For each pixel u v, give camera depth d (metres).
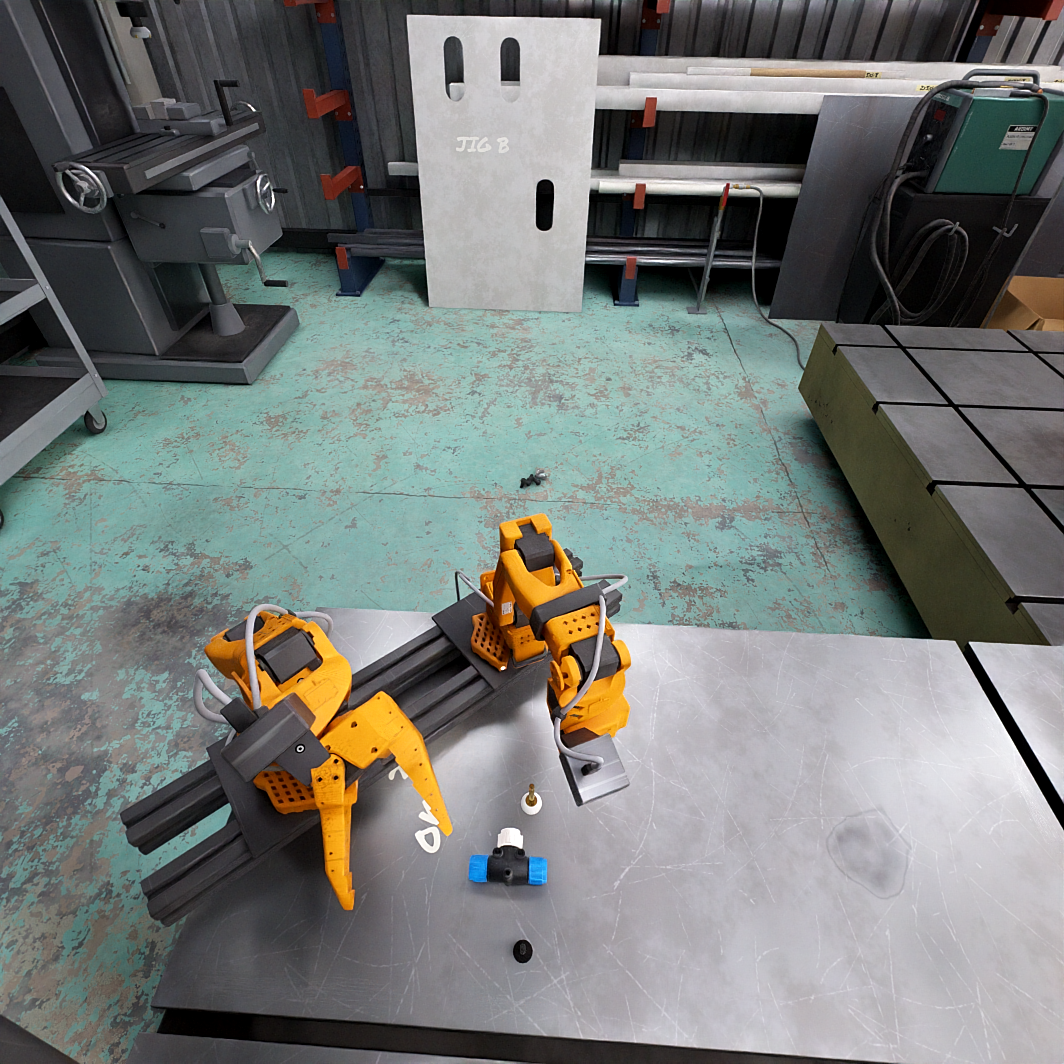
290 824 0.605
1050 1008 0.540
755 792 0.681
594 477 2.098
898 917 0.591
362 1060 0.508
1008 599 1.205
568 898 0.600
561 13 2.925
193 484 2.041
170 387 2.520
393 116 3.257
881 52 2.940
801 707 0.762
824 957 0.566
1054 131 2.137
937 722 0.749
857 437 1.839
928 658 0.820
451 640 0.778
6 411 2.000
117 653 1.529
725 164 2.925
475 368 2.677
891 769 0.703
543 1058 0.534
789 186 2.859
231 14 2.999
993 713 0.759
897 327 2.114
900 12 2.835
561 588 0.523
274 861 0.621
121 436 2.248
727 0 2.847
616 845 0.637
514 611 0.657
